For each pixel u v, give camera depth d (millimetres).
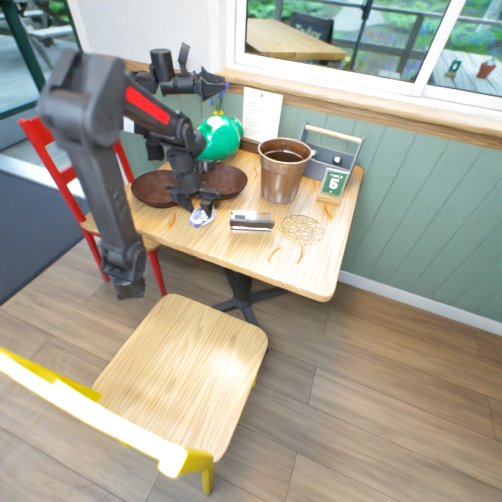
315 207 896
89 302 1443
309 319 1467
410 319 1512
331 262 734
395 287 1531
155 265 1221
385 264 1450
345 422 1145
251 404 1167
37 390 374
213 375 799
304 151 855
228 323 915
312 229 818
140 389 760
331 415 1159
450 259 1290
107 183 432
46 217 1853
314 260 734
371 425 1144
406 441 1114
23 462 986
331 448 1080
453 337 1454
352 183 1013
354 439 1106
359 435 1117
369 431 1129
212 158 961
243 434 1091
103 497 938
